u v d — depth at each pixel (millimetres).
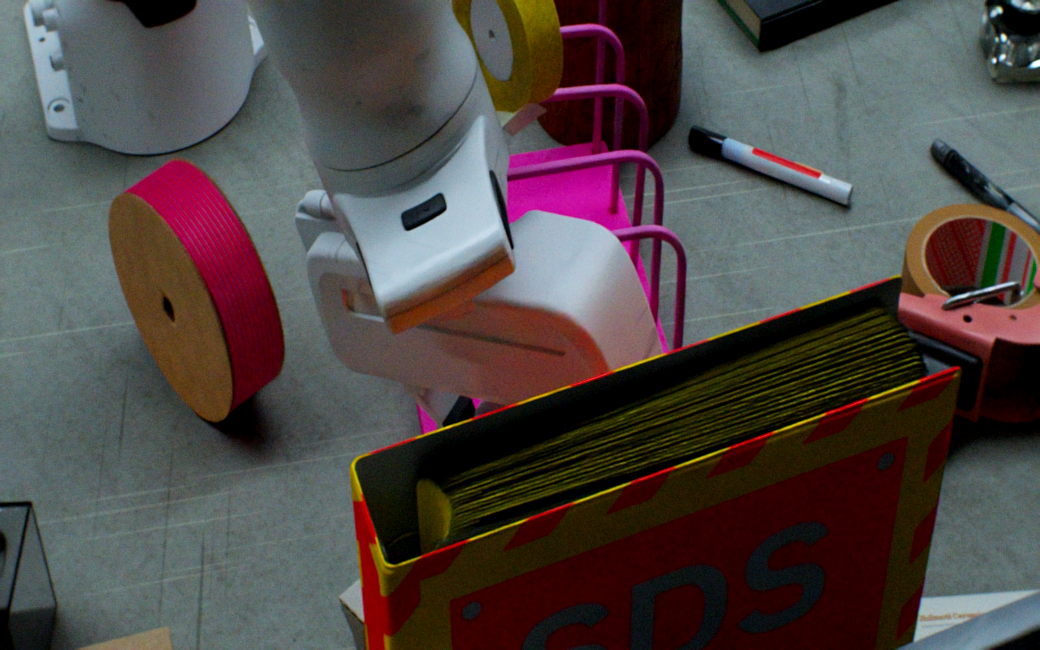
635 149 1323
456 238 771
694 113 1352
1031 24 1347
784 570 764
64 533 1099
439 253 770
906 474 759
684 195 1293
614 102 1295
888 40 1407
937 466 764
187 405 1167
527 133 1340
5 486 1124
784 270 1241
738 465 714
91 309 1225
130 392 1175
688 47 1405
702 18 1429
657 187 1093
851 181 1300
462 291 771
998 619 692
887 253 1250
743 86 1372
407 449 715
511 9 1045
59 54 1342
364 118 777
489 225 770
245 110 1362
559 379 844
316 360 1191
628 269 825
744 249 1255
